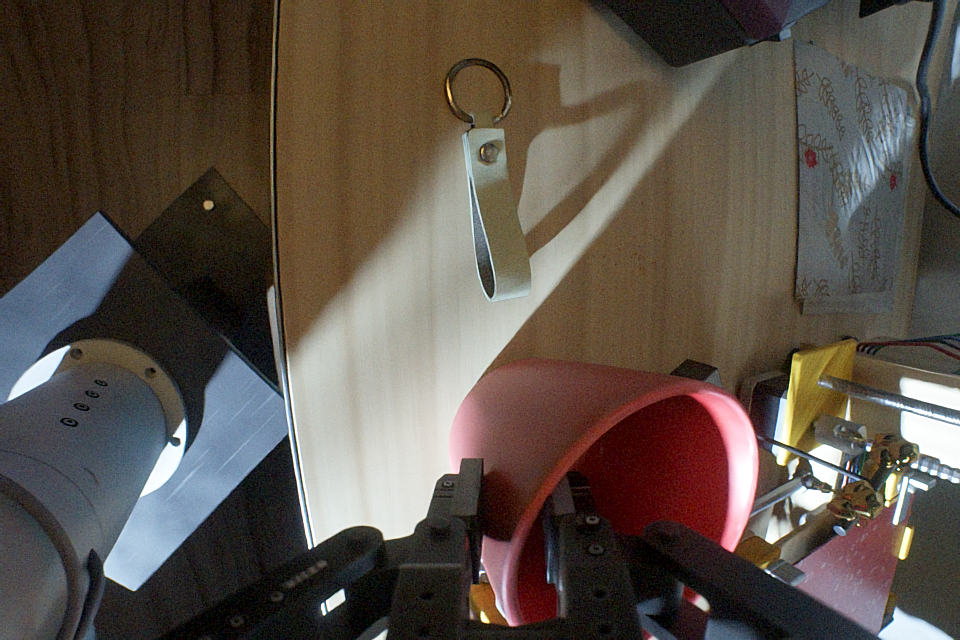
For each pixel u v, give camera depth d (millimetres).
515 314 219
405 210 191
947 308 404
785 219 294
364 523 205
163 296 304
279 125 165
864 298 356
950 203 355
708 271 267
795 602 72
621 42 219
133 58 670
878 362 249
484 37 191
